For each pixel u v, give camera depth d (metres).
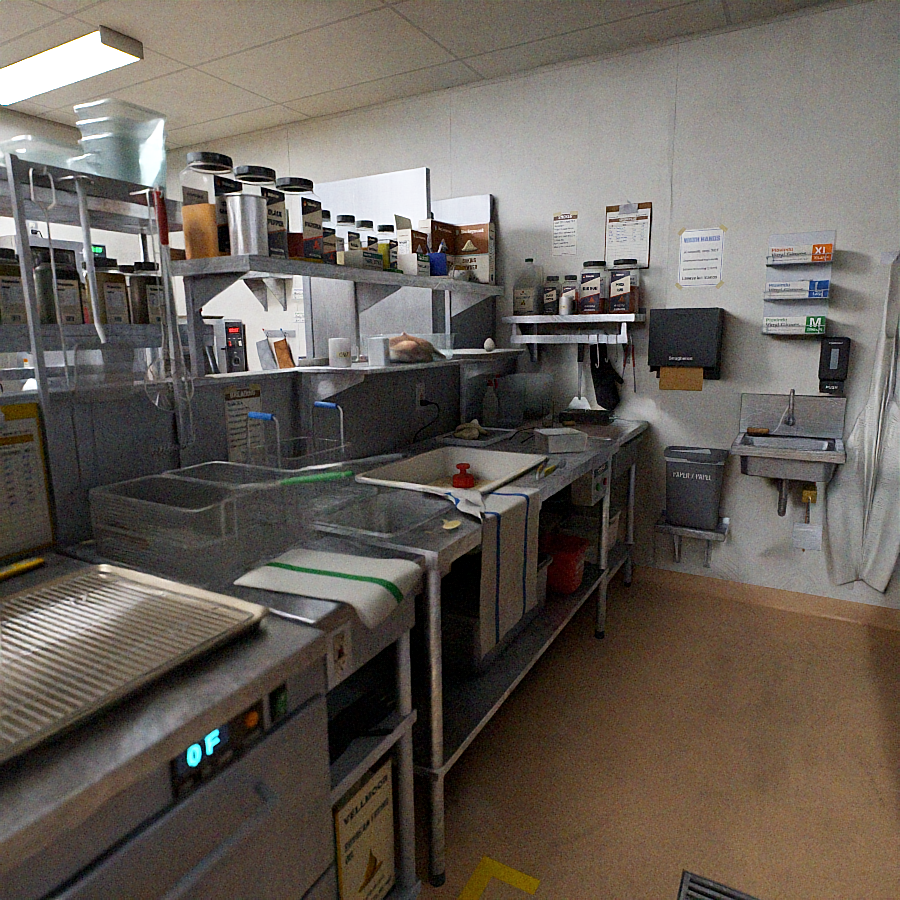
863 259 2.681
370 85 3.425
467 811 1.803
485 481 2.392
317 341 3.292
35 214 1.582
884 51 2.533
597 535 2.887
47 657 0.907
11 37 2.827
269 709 0.905
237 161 4.296
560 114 3.195
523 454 2.318
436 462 2.408
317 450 2.135
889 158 2.582
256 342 4.376
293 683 0.946
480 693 1.805
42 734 0.696
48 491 1.373
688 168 2.950
